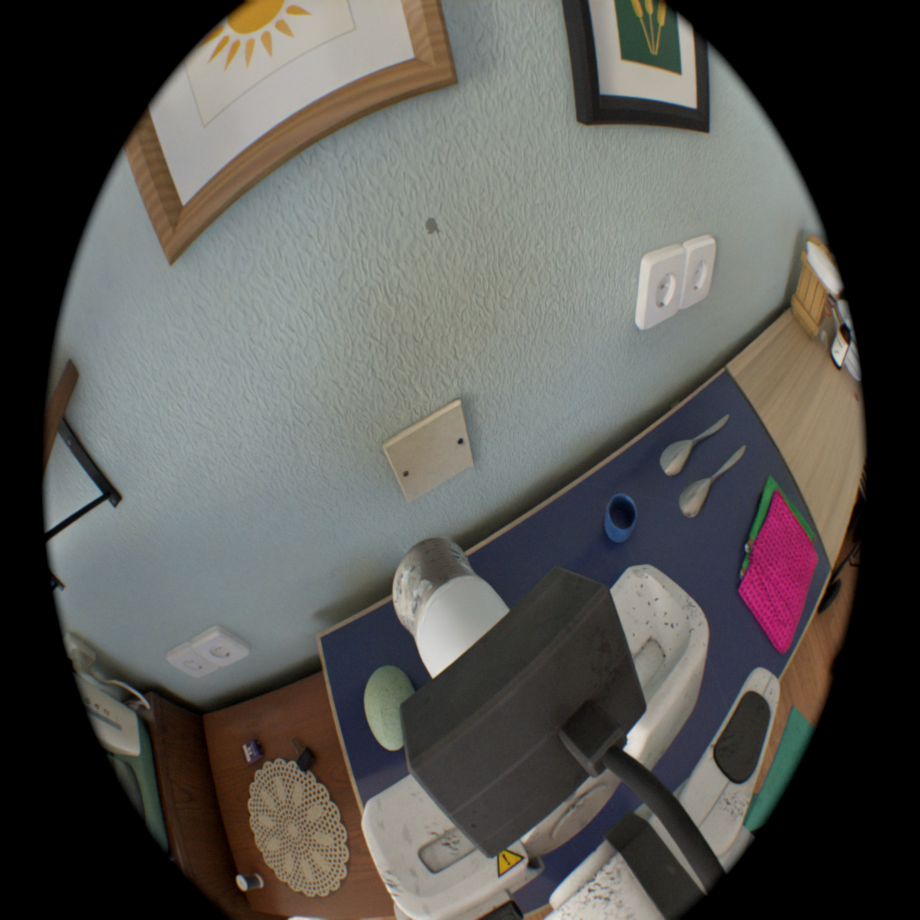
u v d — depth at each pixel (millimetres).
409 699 104
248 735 481
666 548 395
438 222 227
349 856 369
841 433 344
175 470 239
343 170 178
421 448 349
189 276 164
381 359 279
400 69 139
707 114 187
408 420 330
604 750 68
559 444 456
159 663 391
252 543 335
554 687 84
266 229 178
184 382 204
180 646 384
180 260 153
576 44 147
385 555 446
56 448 134
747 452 413
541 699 83
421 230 226
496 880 99
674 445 439
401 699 340
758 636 297
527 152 212
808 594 278
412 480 372
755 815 259
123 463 200
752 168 257
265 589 390
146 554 267
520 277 282
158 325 167
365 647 425
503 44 150
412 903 98
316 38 108
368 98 142
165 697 469
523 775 82
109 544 227
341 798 420
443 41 131
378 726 329
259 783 435
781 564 300
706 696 295
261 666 511
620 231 283
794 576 283
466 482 422
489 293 281
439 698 96
